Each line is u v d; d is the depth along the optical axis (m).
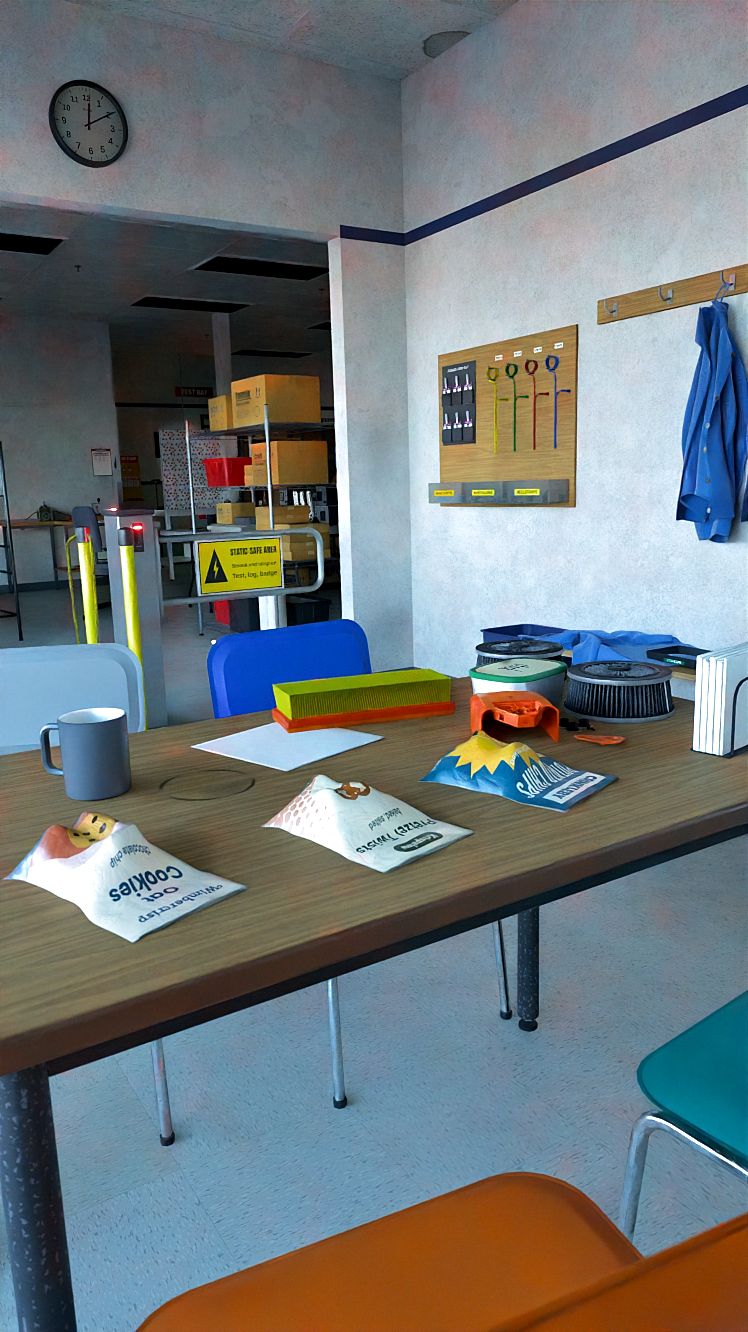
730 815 1.027
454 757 1.145
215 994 0.711
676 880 2.559
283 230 4.389
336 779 1.164
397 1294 0.750
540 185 3.858
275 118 4.250
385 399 4.787
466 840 0.953
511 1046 1.833
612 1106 1.649
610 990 2.021
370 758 1.249
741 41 3.020
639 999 1.983
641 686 1.388
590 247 3.674
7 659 1.803
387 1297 0.748
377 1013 1.961
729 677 1.184
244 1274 0.780
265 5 3.799
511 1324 0.329
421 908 0.810
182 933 0.773
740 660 1.198
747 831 1.153
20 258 7.738
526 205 3.942
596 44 3.518
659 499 3.549
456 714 1.470
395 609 5.021
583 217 3.684
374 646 4.985
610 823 0.988
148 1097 1.713
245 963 0.724
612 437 3.707
